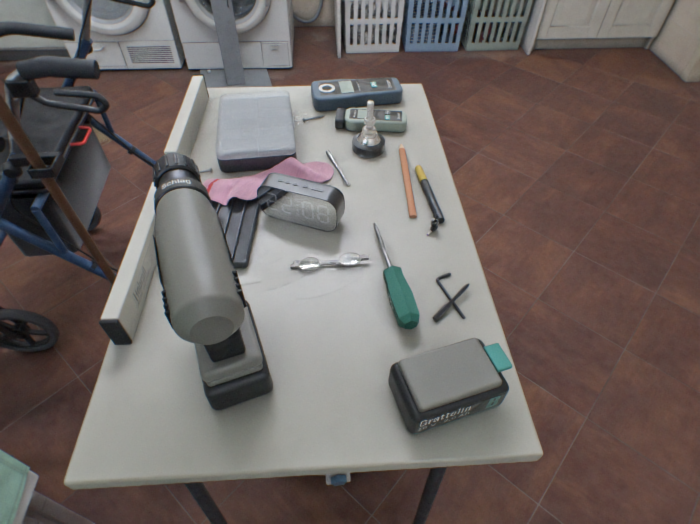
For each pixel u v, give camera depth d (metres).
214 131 0.874
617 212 1.890
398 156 0.827
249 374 0.491
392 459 0.479
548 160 2.121
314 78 2.611
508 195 1.954
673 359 1.441
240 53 2.412
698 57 2.525
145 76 2.606
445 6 2.785
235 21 2.421
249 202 0.737
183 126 0.795
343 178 0.778
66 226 1.191
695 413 1.325
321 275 0.642
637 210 1.899
